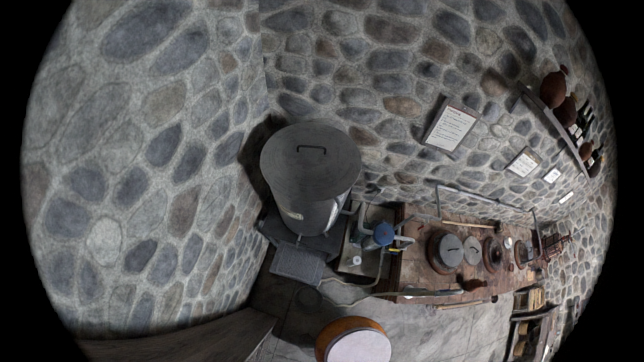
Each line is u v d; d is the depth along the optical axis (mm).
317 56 689
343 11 491
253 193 1111
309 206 687
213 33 392
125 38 126
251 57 662
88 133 121
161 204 382
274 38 643
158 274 347
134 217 281
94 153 149
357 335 759
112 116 180
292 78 813
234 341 534
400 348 1021
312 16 535
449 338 973
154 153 333
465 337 912
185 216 501
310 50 669
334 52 651
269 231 1137
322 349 755
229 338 542
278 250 1576
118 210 229
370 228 1267
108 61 116
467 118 649
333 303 1363
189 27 291
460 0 270
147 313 245
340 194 647
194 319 509
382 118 873
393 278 1143
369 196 1540
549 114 225
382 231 837
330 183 667
